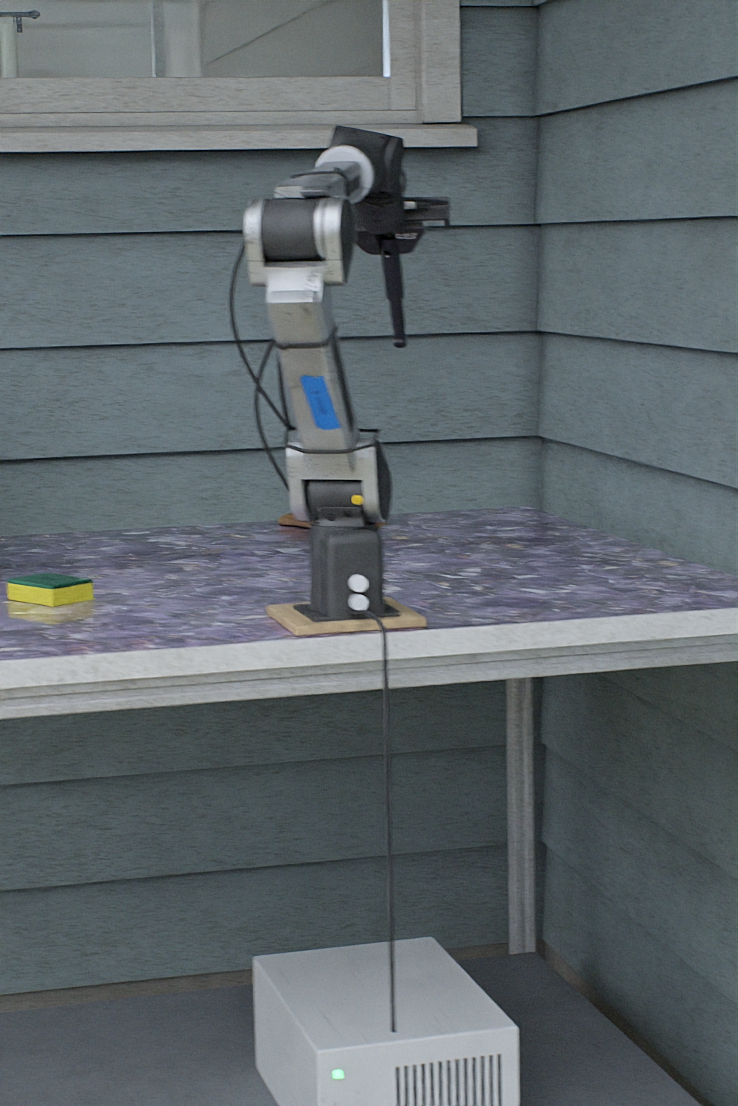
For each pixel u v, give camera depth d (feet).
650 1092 8.488
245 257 10.233
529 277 10.573
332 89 10.254
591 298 9.825
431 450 10.593
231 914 10.656
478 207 10.446
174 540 9.132
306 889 10.741
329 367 6.615
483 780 10.885
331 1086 7.751
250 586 7.864
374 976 8.490
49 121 9.945
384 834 10.776
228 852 10.590
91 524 10.213
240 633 6.921
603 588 7.641
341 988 8.362
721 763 8.689
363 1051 7.766
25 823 10.346
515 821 10.080
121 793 10.450
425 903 10.893
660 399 9.087
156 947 10.575
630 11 9.192
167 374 10.218
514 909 10.154
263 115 10.179
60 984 10.471
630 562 8.232
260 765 10.607
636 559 8.305
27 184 9.928
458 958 10.983
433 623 7.022
